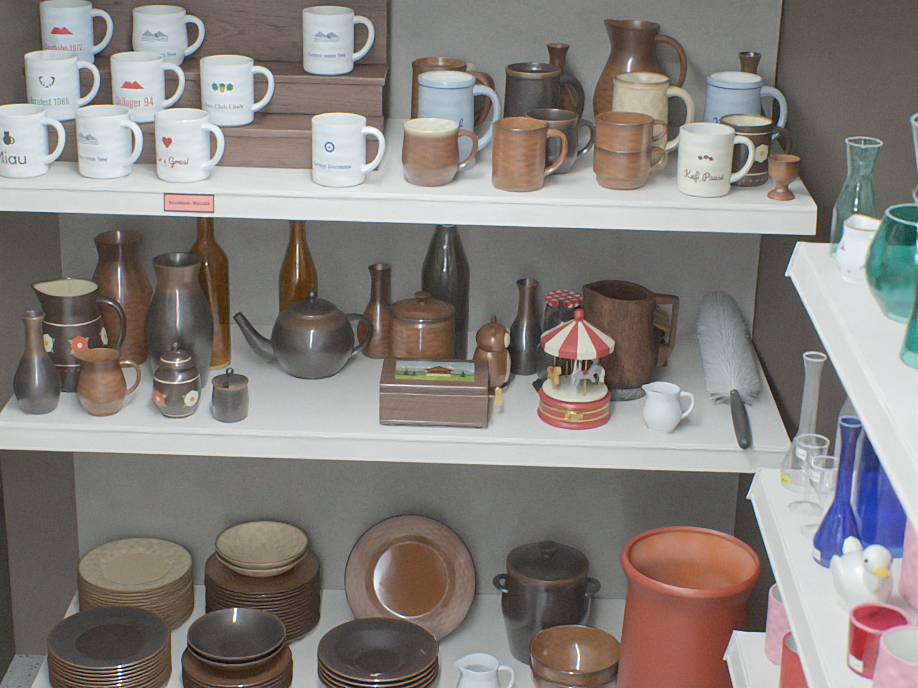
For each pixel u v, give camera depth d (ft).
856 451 10.661
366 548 10.258
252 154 8.719
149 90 8.662
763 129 8.528
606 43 9.618
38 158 8.450
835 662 6.196
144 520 10.754
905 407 5.676
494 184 8.490
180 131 8.338
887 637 5.833
